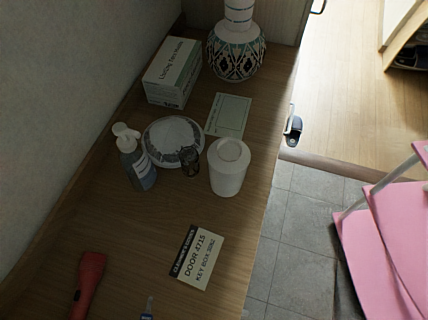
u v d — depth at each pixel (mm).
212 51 671
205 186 599
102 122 620
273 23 808
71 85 493
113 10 547
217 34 655
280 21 796
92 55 525
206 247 528
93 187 602
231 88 755
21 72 387
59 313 474
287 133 812
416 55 1937
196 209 571
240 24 621
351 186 1545
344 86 1963
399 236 1016
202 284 494
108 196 590
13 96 385
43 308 479
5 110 379
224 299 482
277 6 761
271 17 795
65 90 481
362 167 1604
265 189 593
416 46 1982
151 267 512
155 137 630
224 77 717
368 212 1415
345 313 1215
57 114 478
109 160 638
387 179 993
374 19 2396
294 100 1897
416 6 1881
